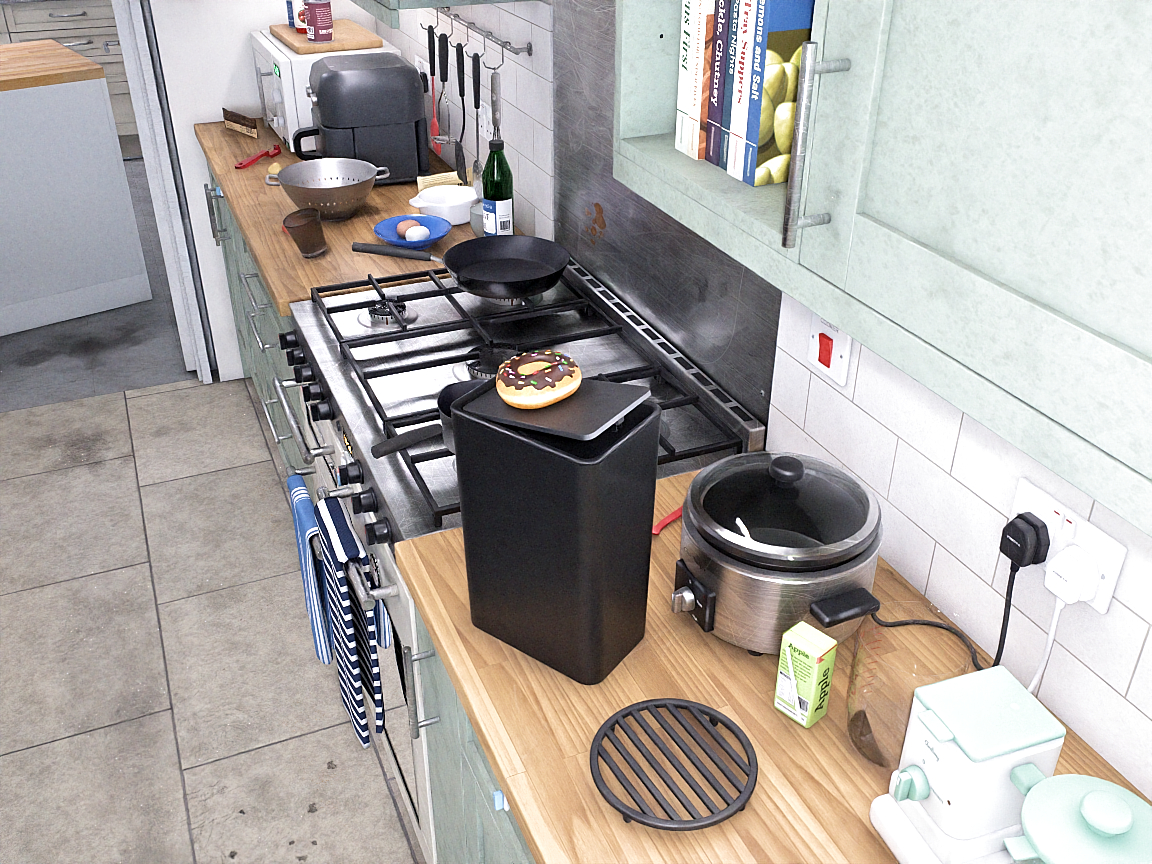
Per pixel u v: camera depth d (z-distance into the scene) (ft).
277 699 8.289
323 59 9.387
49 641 8.854
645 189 4.108
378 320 7.113
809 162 3.110
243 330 11.501
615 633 4.199
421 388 6.346
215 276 12.122
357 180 9.049
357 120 9.116
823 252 3.130
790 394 5.365
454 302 7.172
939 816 3.317
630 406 3.827
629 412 4.069
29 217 13.394
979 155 2.529
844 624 4.291
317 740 7.939
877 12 2.717
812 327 5.018
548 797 3.752
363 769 7.704
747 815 3.688
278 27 10.767
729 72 3.717
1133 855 2.832
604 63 6.617
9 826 7.281
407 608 5.340
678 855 3.549
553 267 7.545
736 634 4.302
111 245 14.141
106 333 13.848
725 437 5.873
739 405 5.843
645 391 3.916
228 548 9.937
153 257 16.095
